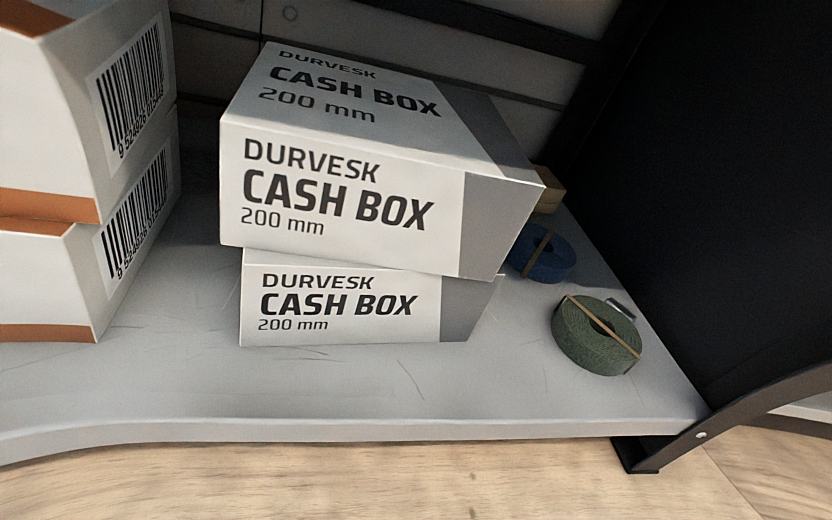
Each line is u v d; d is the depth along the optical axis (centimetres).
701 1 52.0
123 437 27.9
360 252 29.9
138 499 33.2
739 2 48.3
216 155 52.1
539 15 57.7
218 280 37.5
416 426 32.6
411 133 28.2
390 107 30.7
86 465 34.2
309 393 31.8
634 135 58.6
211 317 34.4
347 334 35.0
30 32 19.7
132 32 28.0
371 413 31.9
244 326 31.6
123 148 27.6
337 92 30.1
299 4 52.8
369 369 34.8
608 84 61.4
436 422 32.8
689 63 51.6
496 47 59.8
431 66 60.3
